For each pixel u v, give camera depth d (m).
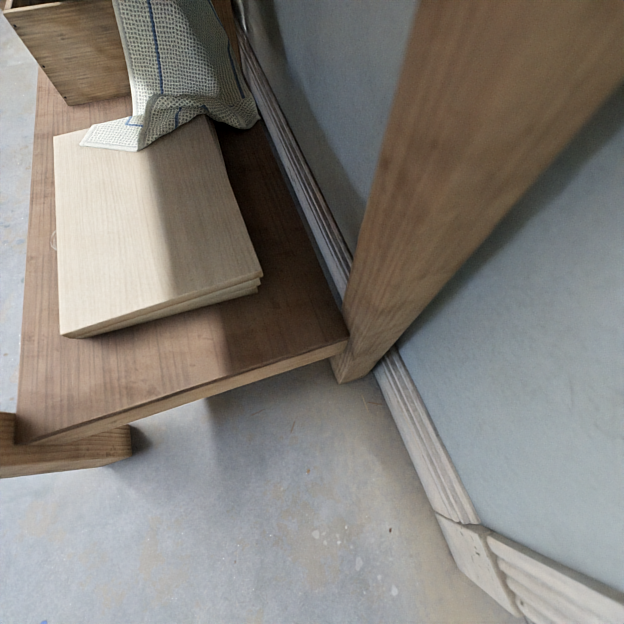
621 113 0.166
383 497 0.599
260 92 1.001
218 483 0.616
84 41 0.590
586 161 0.189
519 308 0.273
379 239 0.248
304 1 0.517
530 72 0.109
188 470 0.627
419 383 0.532
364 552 0.563
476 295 0.323
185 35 0.596
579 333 0.227
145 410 0.441
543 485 0.311
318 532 0.578
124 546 0.576
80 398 0.409
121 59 0.629
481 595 0.534
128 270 0.425
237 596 0.541
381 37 0.347
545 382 0.270
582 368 0.233
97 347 0.438
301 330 0.442
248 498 0.603
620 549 0.248
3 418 0.386
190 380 0.415
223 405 0.679
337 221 0.703
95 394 0.411
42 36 0.568
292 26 0.607
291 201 0.545
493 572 0.419
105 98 0.682
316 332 0.440
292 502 0.599
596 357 0.220
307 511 0.592
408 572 0.550
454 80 0.129
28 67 1.263
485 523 0.454
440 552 0.560
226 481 0.617
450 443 0.486
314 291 0.468
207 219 0.460
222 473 0.623
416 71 0.149
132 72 0.622
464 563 0.511
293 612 0.531
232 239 0.443
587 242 0.203
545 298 0.245
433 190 0.164
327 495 0.602
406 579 0.546
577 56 0.109
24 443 0.395
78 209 0.474
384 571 0.551
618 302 0.195
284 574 0.553
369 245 0.272
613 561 0.258
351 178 0.550
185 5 0.598
